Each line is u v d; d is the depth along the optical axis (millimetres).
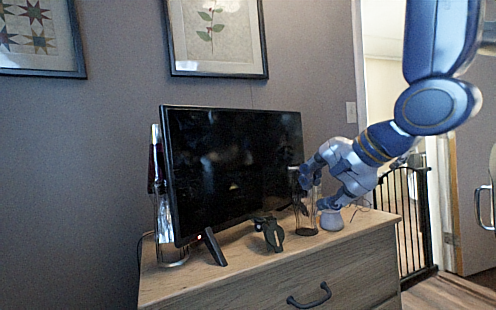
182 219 494
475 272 1545
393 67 3269
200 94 845
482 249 1559
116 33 729
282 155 744
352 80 1172
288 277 532
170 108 482
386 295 678
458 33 226
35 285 653
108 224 725
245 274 472
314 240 576
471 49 229
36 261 653
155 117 780
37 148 651
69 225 683
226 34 880
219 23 867
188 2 818
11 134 629
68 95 679
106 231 722
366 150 315
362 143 321
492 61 1537
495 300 1307
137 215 759
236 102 905
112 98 726
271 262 498
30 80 644
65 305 682
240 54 905
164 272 491
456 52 229
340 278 601
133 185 754
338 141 361
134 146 754
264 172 681
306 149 1052
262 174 675
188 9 818
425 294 1400
